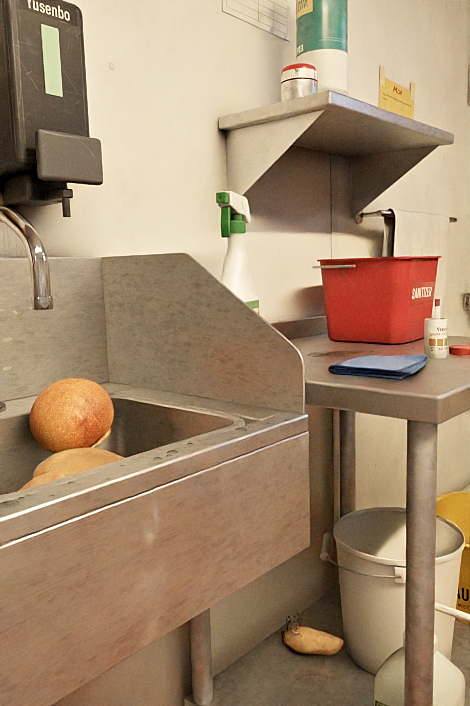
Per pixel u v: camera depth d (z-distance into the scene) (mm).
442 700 875
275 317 1279
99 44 914
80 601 485
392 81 1573
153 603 544
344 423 1423
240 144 1106
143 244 1003
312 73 1014
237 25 1132
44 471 687
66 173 744
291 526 696
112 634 512
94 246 933
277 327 1260
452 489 2069
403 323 1157
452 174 1889
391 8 1543
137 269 868
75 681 487
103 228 943
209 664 1104
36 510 450
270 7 1194
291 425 682
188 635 1149
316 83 1025
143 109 984
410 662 806
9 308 816
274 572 1340
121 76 948
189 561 575
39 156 720
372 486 1646
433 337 983
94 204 927
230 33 1120
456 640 1271
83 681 493
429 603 788
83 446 717
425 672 800
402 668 1006
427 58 1709
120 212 964
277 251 1268
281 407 727
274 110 1024
